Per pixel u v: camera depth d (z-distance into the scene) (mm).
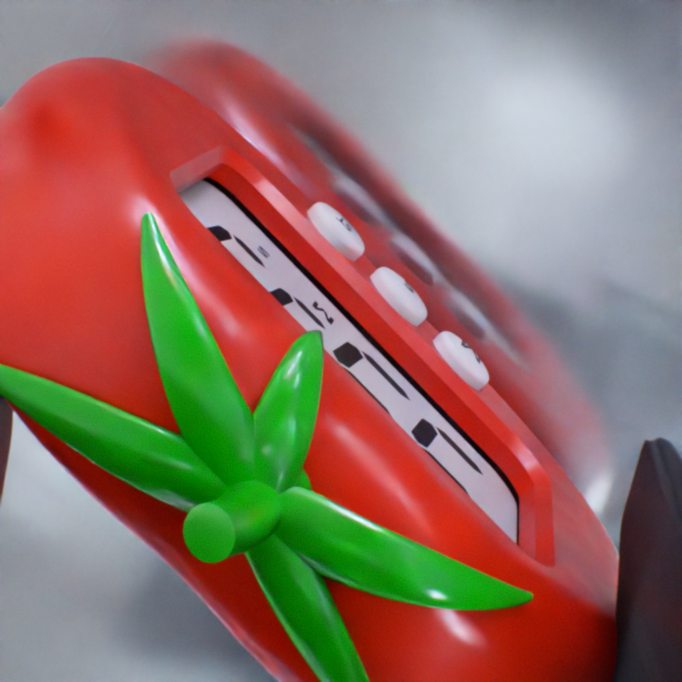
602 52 202
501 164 207
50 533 226
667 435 212
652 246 207
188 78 209
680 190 205
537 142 206
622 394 212
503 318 211
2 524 226
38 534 226
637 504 166
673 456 162
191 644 227
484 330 212
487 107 205
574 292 209
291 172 210
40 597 228
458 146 207
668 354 210
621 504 215
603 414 212
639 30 201
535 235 208
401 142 208
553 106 204
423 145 207
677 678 145
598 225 207
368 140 208
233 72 208
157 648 228
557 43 203
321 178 210
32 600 228
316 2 205
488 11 203
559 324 210
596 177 206
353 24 205
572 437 214
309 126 209
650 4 200
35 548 226
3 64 212
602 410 212
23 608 229
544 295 210
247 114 209
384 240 211
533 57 203
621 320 209
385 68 206
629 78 202
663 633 151
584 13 201
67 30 210
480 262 210
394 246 211
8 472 224
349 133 208
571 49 203
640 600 159
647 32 201
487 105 205
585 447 214
